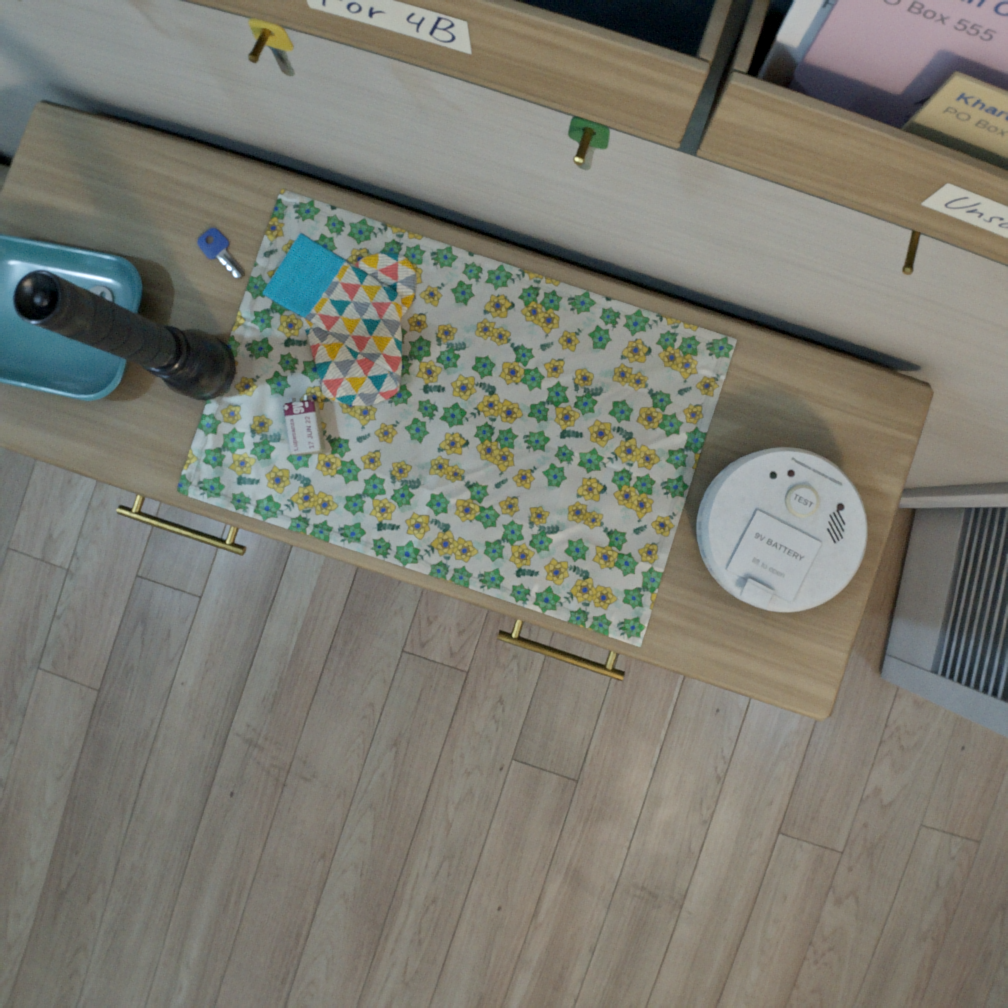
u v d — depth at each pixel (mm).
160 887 1478
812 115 309
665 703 1486
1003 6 247
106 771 1482
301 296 691
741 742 1484
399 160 640
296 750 1483
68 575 1490
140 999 1473
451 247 696
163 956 1475
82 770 1482
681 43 356
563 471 692
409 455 693
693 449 693
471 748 1484
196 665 1486
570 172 558
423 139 584
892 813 1482
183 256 697
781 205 504
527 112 494
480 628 1488
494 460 693
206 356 648
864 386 695
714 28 306
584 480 692
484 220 713
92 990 1473
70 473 1493
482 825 1481
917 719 1486
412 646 1487
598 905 1478
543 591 690
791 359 696
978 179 310
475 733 1484
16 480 1493
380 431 693
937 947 1477
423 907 1478
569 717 1485
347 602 1489
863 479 694
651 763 1484
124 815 1481
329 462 692
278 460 692
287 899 1478
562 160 544
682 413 694
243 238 697
